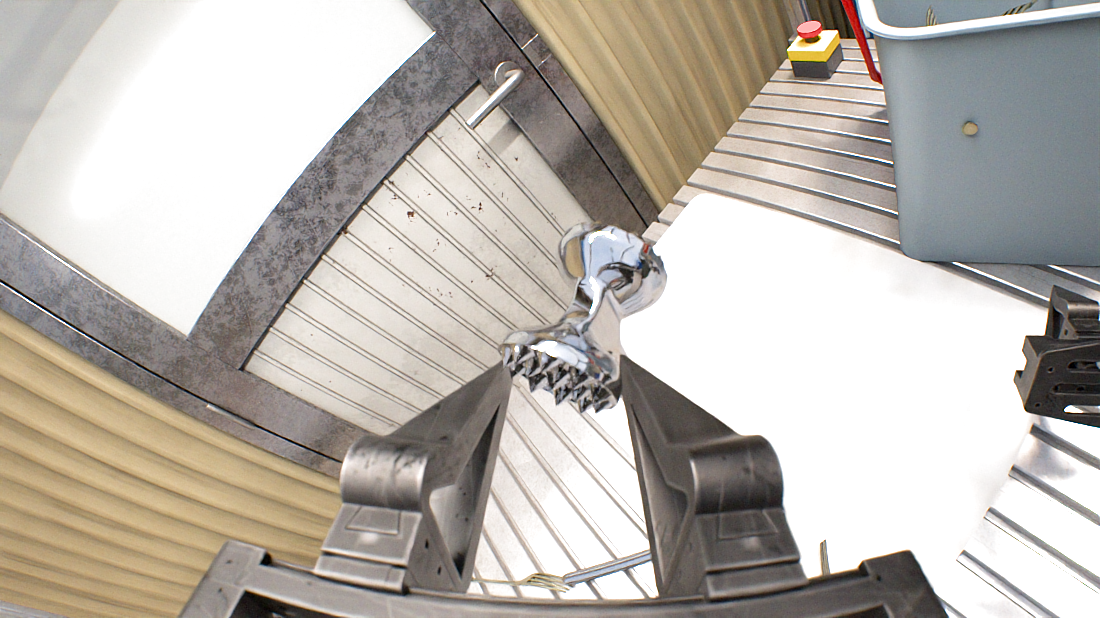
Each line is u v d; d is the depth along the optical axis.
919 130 0.211
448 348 0.763
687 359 0.440
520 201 0.713
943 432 0.242
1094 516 0.142
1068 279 0.218
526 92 0.622
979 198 0.224
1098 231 0.174
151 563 0.590
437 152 0.607
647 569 0.341
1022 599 0.154
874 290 0.340
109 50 0.317
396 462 0.080
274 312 0.565
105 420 0.463
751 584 0.058
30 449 0.397
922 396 0.267
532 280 0.794
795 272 0.409
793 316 0.386
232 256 0.512
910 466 0.248
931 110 0.193
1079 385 0.123
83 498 0.473
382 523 0.074
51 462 0.421
